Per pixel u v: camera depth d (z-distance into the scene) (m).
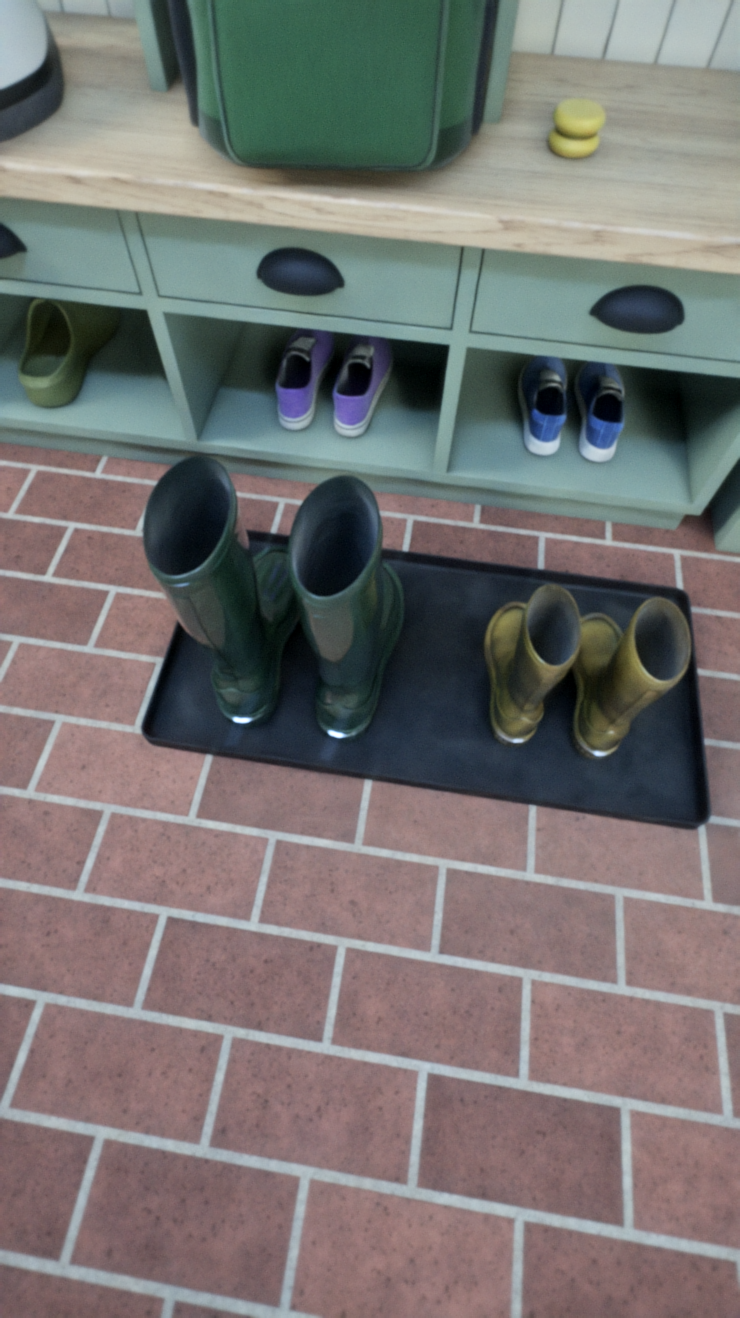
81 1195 0.636
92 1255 0.614
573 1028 0.712
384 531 1.041
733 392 0.887
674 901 0.778
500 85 0.712
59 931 0.749
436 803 0.830
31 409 1.046
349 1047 0.699
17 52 0.678
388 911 0.766
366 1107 0.674
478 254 0.710
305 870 0.787
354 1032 0.706
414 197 0.664
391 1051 0.698
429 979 0.732
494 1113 0.673
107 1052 0.693
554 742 0.868
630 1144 0.663
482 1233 0.627
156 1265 0.611
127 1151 0.652
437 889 0.780
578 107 0.686
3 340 1.113
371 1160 0.653
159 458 1.092
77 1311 0.595
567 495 0.995
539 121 0.745
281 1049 0.697
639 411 1.068
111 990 0.721
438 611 0.964
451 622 0.955
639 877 0.790
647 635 0.741
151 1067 0.687
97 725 0.873
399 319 0.790
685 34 0.797
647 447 1.028
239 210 0.685
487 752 0.859
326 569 0.697
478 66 0.632
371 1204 0.636
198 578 0.567
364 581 0.565
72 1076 0.682
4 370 1.089
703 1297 0.607
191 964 0.735
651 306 0.713
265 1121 0.666
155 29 0.717
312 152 0.628
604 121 0.686
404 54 0.565
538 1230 0.629
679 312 0.729
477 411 1.061
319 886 0.778
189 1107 0.671
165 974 0.730
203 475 0.626
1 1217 0.626
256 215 0.686
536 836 0.811
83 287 0.822
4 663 0.916
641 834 0.815
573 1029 0.711
